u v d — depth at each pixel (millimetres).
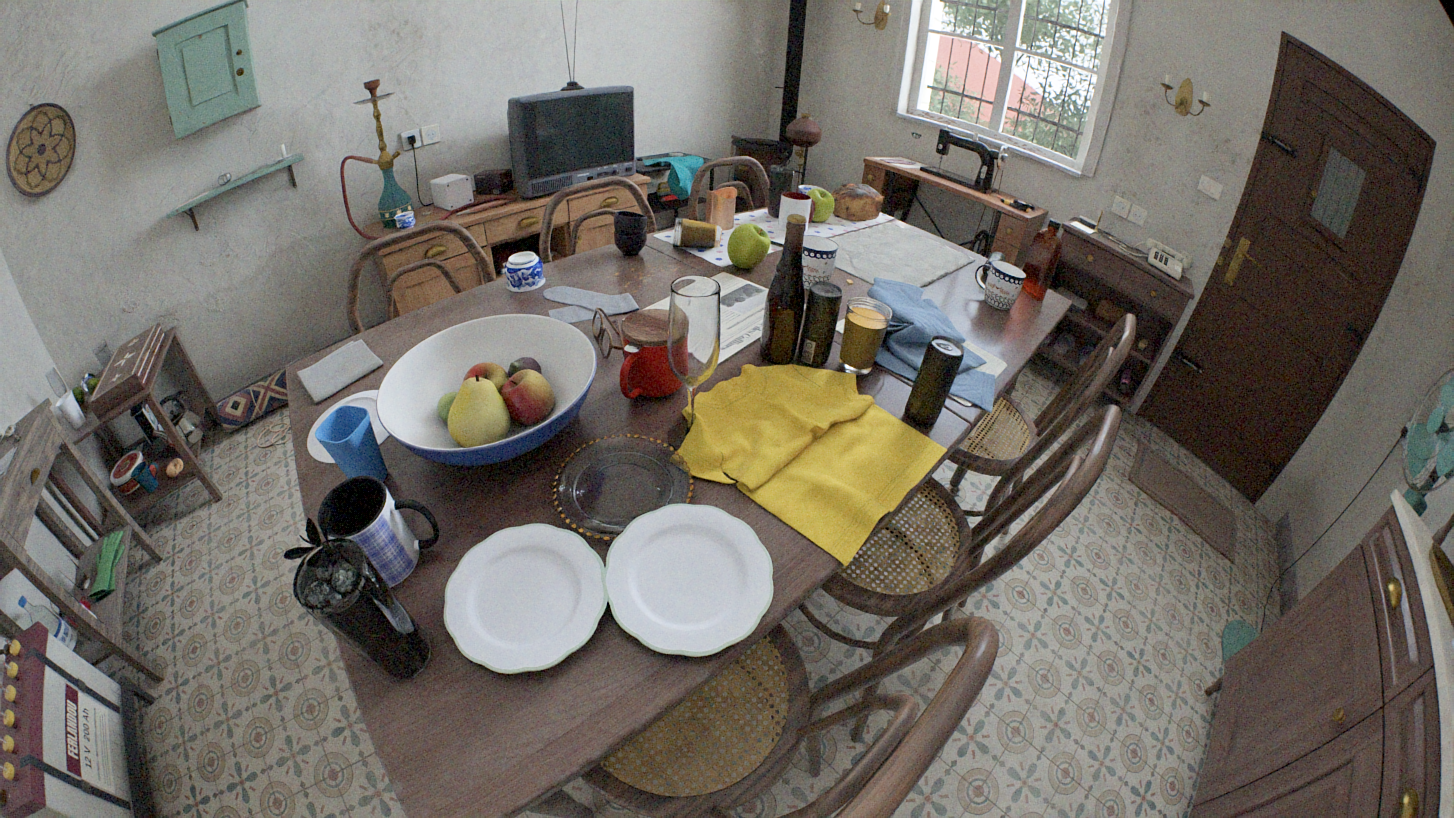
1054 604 1226
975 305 988
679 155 2601
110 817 389
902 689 1084
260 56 1104
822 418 646
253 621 1101
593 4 1865
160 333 1284
